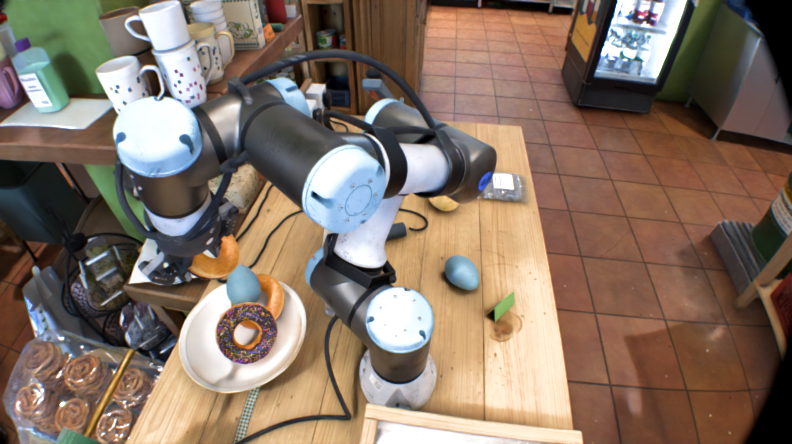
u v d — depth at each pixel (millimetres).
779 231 1466
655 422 1257
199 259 504
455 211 911
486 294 741
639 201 2104
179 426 575
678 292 1652
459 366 640
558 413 574
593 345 1498
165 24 617
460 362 645
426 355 516
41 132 721
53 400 758
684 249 1835
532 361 640
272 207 941
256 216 912
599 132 2629
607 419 1285
